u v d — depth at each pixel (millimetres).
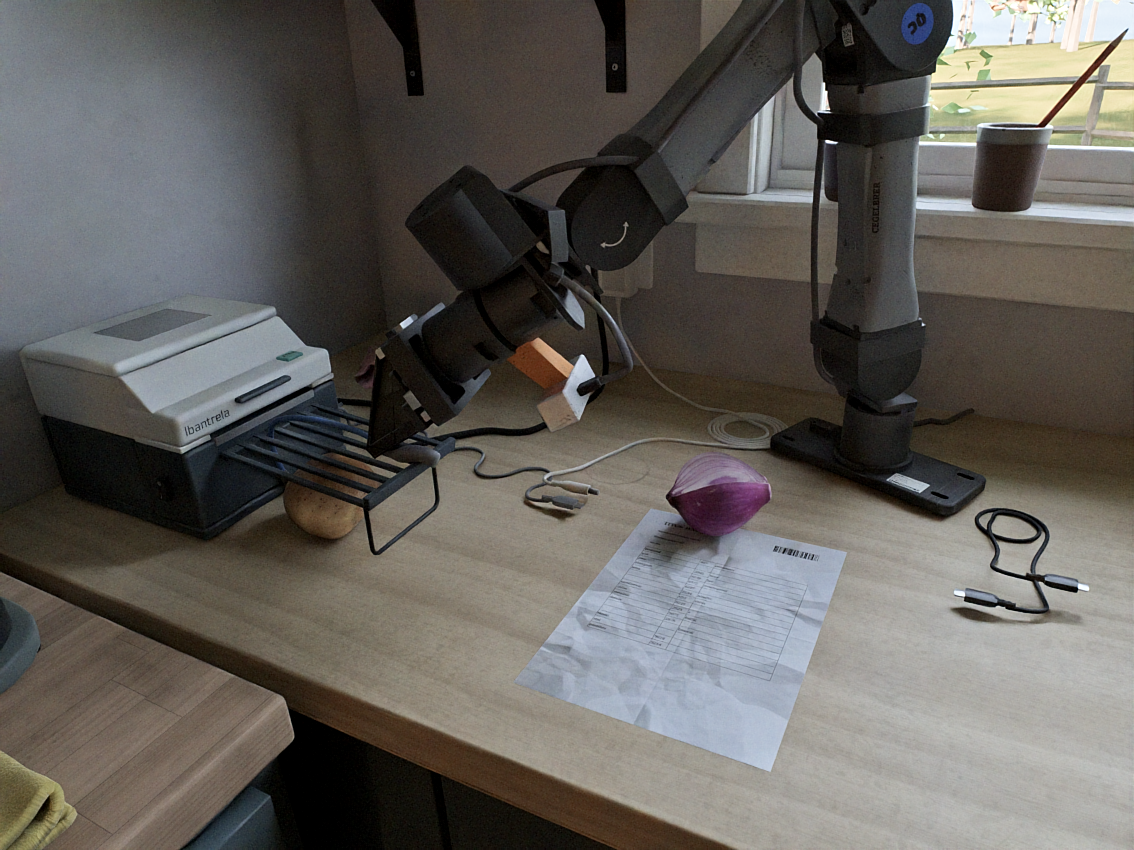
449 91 991
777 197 843
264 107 929
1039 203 773
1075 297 757
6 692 491
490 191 523
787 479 741
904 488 692
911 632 543
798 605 574
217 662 572
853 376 676
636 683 510
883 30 536
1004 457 764
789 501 706
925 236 770
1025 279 770
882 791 428
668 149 544
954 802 420
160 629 593
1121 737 453
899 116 577
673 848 421
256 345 740
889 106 574
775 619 561
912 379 687
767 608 573
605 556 640
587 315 1031
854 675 509
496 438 843
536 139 964
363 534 682
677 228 928
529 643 549
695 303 956
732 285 925
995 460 759
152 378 656
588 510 705
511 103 960
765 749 457
